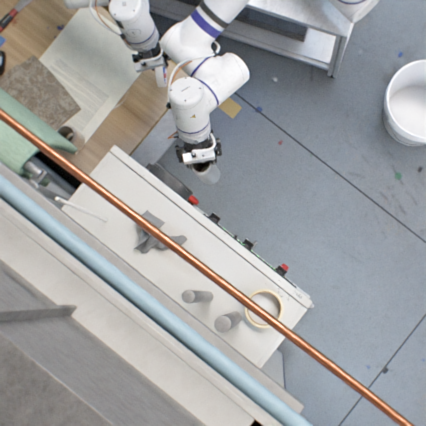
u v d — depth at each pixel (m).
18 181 1.906
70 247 1.602
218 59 3.036
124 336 1.791
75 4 3.175
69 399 1.278
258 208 4.379
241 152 4.401
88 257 1.600
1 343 1.284
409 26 4.450
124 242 2.506
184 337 1.589
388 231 4.371
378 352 4.325
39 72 3.535
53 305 1.627
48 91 3.527
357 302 4.344
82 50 3.544
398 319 4.337
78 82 3.534
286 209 4.379
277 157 4.399
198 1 4.205
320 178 4.391
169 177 2.639
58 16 3.556
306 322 4.336
